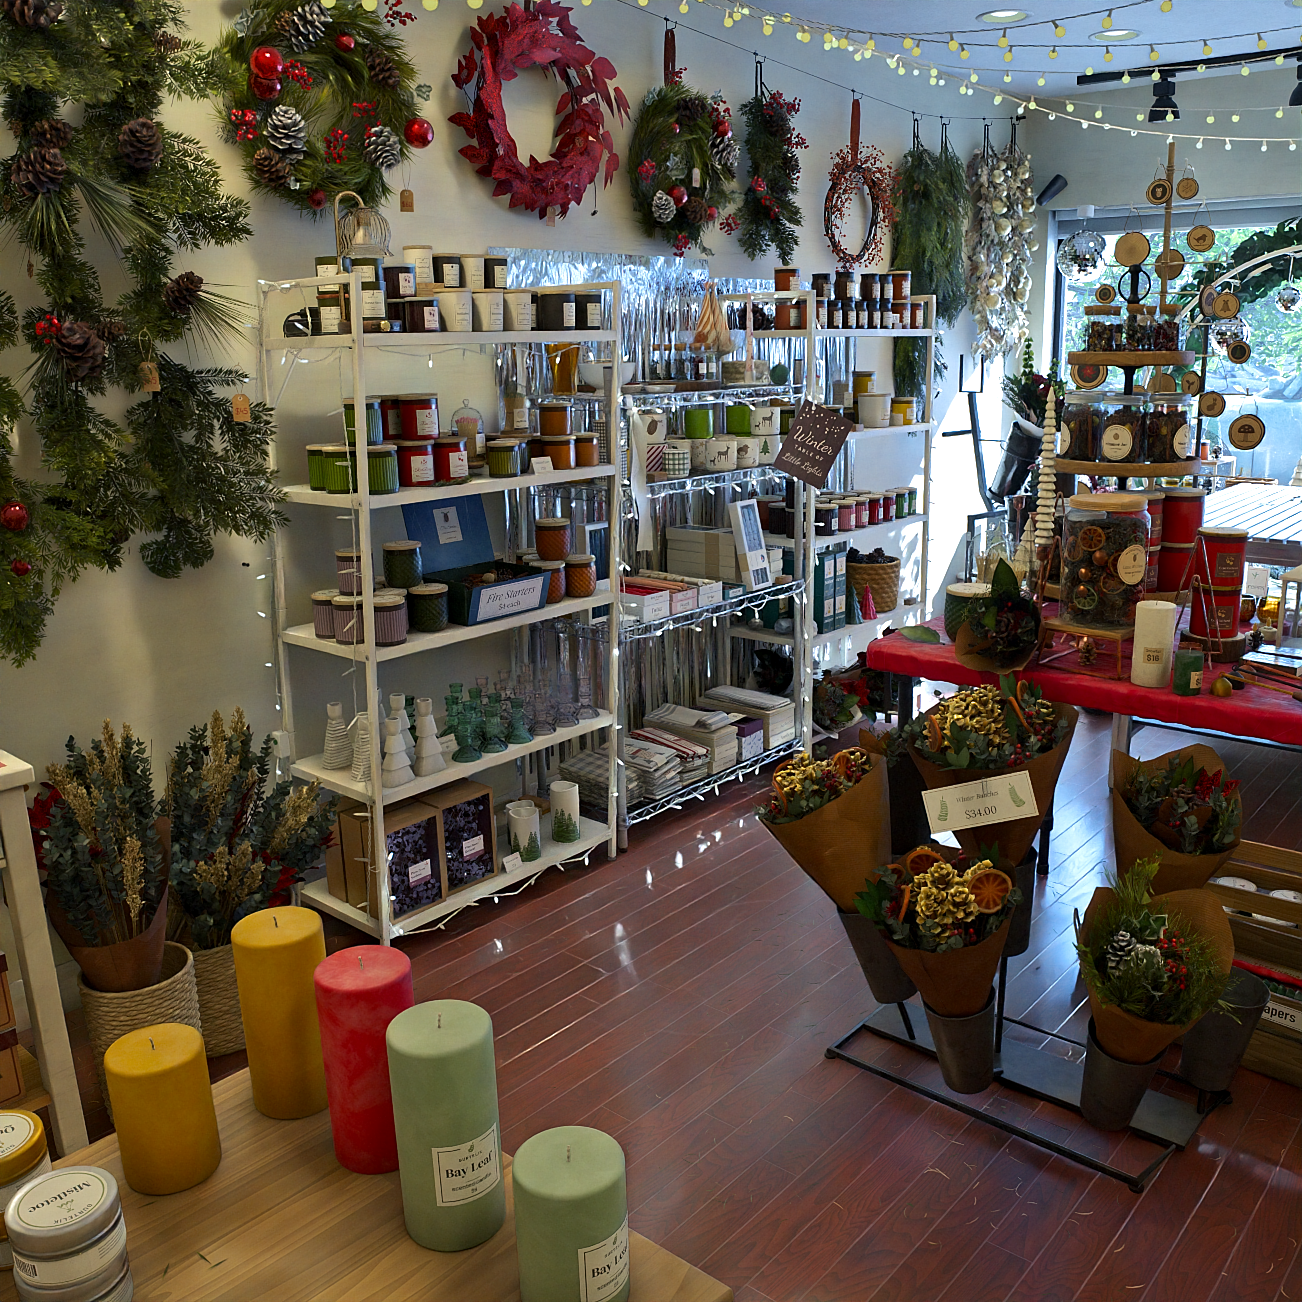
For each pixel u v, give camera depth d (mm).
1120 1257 1790
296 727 2909
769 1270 1794
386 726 2658
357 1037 812
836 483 4555
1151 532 2434
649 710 3928
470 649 3300
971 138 4995
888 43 4276
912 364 4757
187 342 2550
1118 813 2022
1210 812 1971
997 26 4041
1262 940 2436
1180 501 2459
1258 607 4641
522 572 2943
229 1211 805
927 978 1935
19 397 2203
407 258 2648
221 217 2400
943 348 5063
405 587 2693
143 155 2241
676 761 3457
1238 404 9051
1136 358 2396
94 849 1996
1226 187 4866
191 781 2392
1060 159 5293
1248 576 4691
